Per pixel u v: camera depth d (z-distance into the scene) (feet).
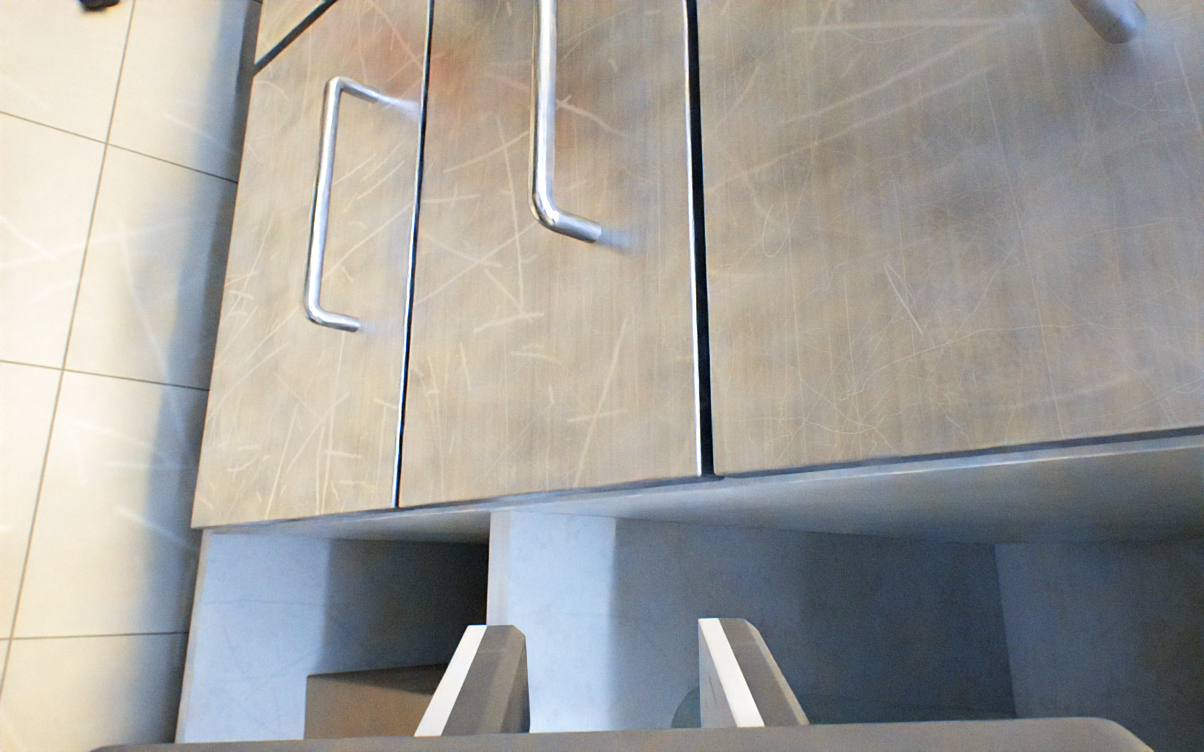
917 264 0.973
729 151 1.213
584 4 1.536
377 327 1.819
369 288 1.880
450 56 1.844
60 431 2.523
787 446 1.044
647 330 1.253
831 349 1.029
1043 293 0.869
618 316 1.303
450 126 1.781
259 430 2.128
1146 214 0.817
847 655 2.125
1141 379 0.791
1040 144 0.903
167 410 2.733
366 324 1.855
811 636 2.045
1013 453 0.921
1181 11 0.833
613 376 1.283
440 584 2.806
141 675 2.527
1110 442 0.838
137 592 2.566
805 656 2.013
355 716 2.237
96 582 2.501
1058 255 0.866
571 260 1.410
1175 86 0.823
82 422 2.566
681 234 1.245
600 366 1.307
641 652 1.674
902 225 0.997
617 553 1.688
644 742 0.255
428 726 0.340
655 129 1.333
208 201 2.970
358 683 2.264
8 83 2.630
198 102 3.023
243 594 2.389
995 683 2.600
